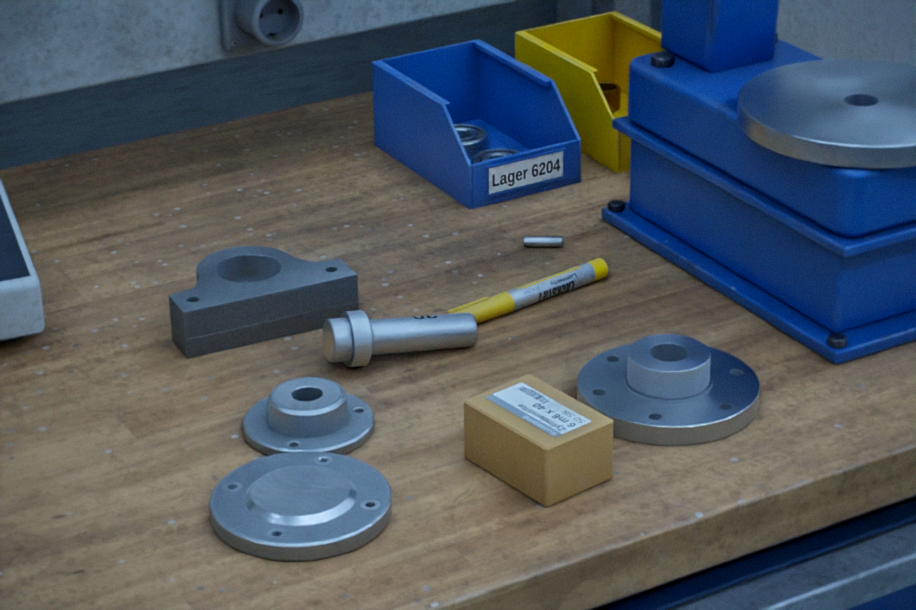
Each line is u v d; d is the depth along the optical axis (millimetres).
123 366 1503
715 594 1405
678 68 1627
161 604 1242
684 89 1591
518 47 1889
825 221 1477
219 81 2033
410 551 1288
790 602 1399
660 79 1614
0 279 1504
